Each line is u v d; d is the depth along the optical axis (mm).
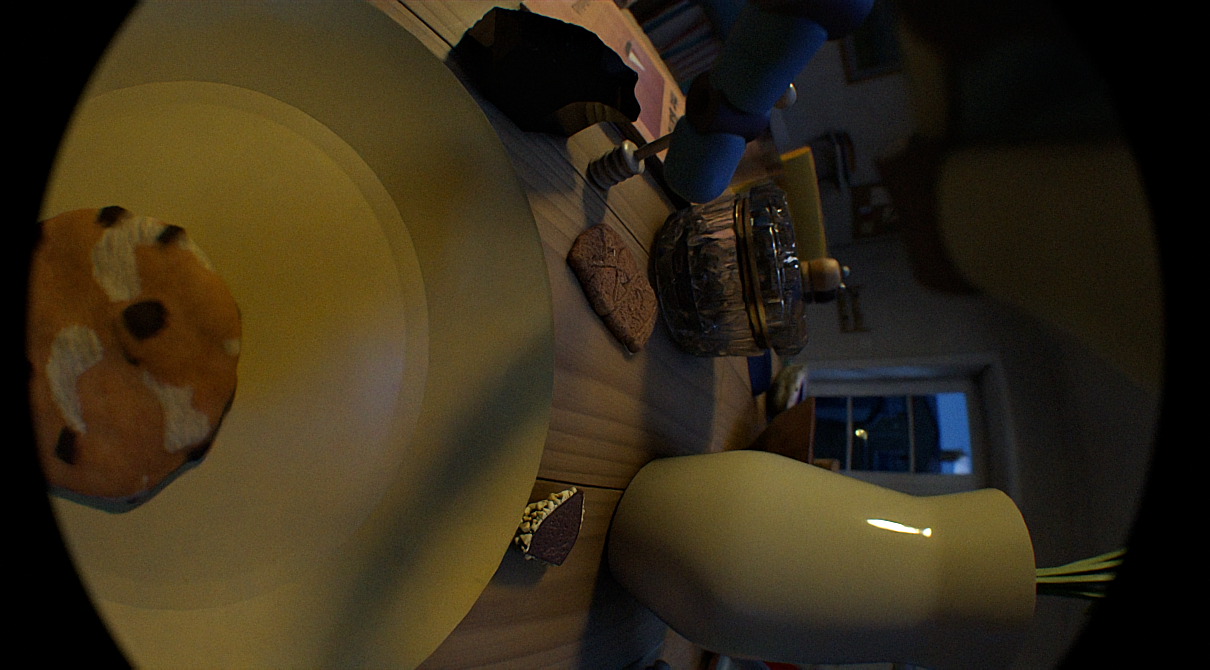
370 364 68
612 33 164
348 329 64
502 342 90
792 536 89
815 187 514
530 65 86
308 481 52
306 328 56
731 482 120
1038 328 836
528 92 99
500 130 109
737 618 82
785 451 274
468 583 67
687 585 98
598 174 152
